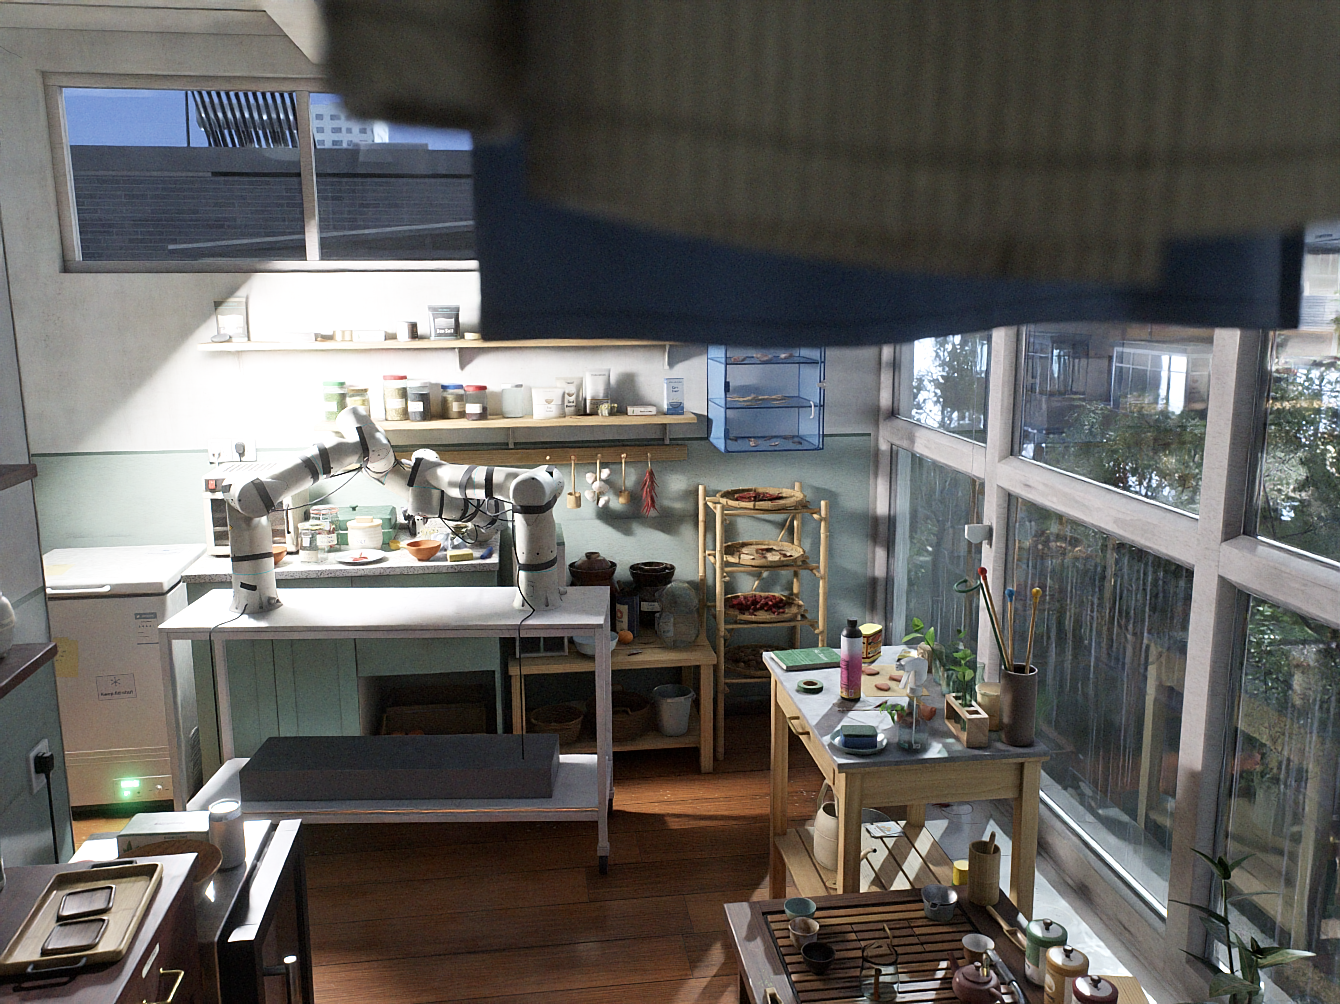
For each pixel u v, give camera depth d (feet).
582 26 0.619
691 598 14.960
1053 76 0.635
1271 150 0.636
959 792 8.225
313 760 11.488
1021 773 8.259
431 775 11.263
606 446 14.423
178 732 10.978
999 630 8.229
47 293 13.200
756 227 0.820
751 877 11.148
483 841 11.909
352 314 13.700
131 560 12.898
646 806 12.673
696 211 0.783
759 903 7.826
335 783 11.276
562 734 13.564
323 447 11.218
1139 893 9.044
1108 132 0.636
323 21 0.618
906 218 0.661
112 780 12.443
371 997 9.331
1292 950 6.761
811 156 0.652
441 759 11.480
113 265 13.406
